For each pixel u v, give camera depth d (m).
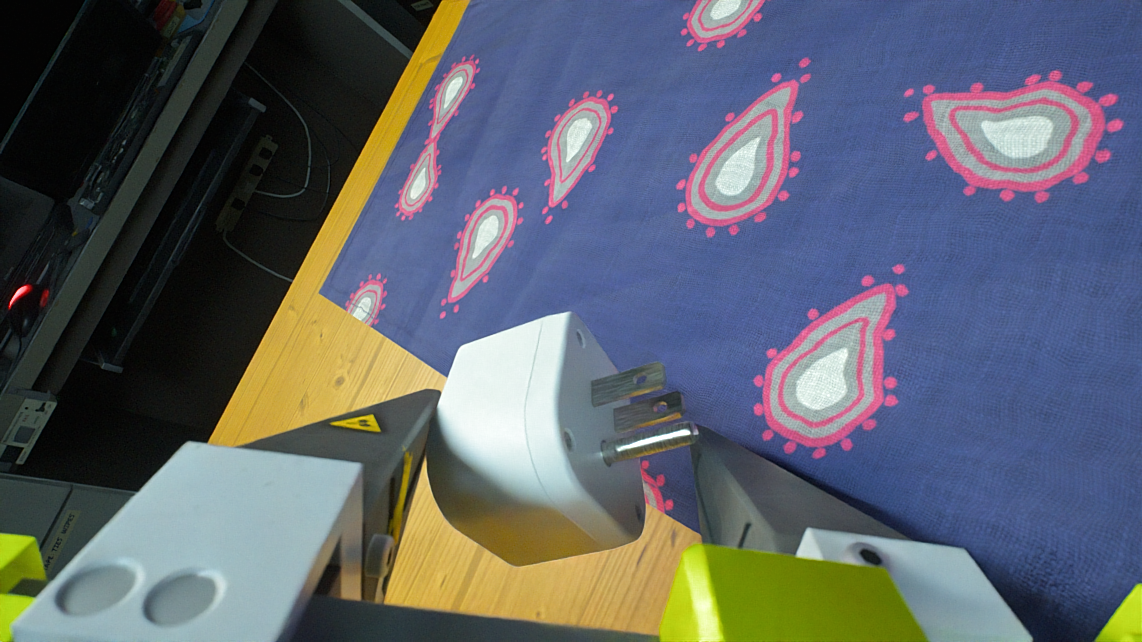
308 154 1.770
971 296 0.150
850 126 0.188
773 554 0.063
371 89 1.739
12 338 1.173
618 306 0.219
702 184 0.216
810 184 0.189
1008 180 0.154
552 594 0.193
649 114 0.247
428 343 0.283
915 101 0.178
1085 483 0.120
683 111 0.236
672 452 0.184
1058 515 0.117
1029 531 0.118
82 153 1.176
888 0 0.197
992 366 0.141
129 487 1.247
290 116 1.713
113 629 0.055
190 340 1.681
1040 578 0.114
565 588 0.191
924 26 0.185
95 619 0.056
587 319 0.226
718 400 0.181
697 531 0.170
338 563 0.076
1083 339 0.133
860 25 0.200
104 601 0.058
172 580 0.061
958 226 0.158
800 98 0.204
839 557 0.079
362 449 0.103
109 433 1.447
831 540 0.082
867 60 0.193
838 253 0.175
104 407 1.581
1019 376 0.137
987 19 0.174
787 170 0.196
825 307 0.172
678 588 0.063
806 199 0.188
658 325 0.205
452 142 0.340
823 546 0.081
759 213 0.197
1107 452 0.122
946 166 0.165
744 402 0.176
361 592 0.090
